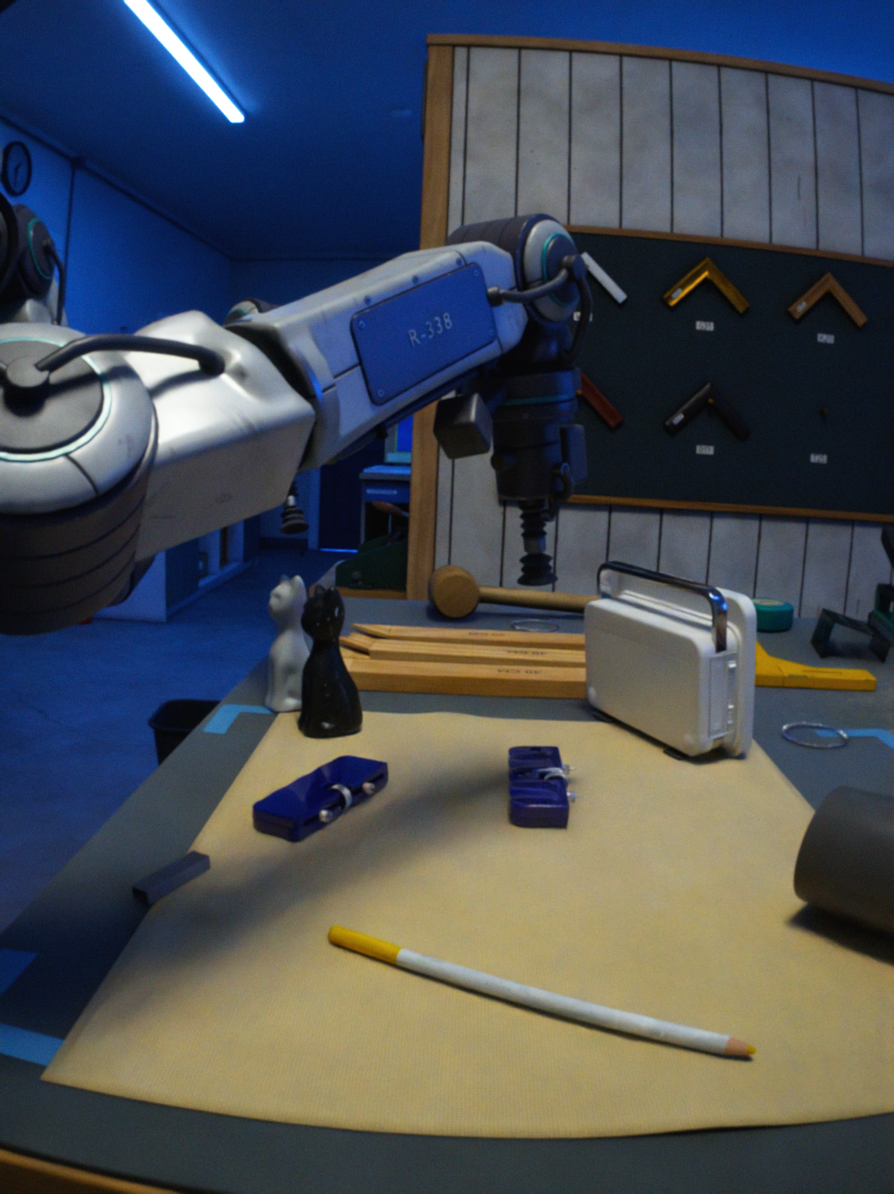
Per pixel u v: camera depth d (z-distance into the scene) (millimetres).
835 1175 242
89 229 4932
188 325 348
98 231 5062
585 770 640
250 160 4950
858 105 1889
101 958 373
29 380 272
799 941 401
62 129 4155
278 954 390
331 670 689
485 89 1951
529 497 527
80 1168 244
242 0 2808
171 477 313
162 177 5256
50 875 2125
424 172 1986
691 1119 277
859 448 2003
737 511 2041
